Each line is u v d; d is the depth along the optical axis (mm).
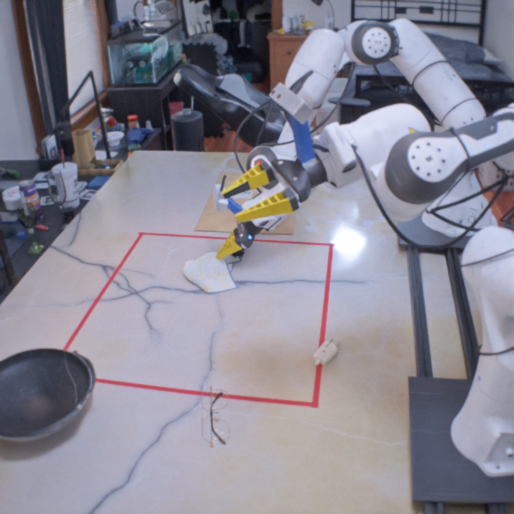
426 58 1350
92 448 1013
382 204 867
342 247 1596
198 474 963
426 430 980
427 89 1393
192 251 1605
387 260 1531
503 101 4018
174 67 4073
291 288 1437
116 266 1551
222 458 993
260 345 1257
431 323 1295
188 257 1579
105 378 1176
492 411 862
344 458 982
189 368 1199
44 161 2427
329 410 1084
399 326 1292
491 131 795
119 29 3777
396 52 1321
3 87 2623
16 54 2711
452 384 1075
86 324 1335
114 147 3328
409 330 1278
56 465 976
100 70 3838
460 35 5625
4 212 2122
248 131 2854
